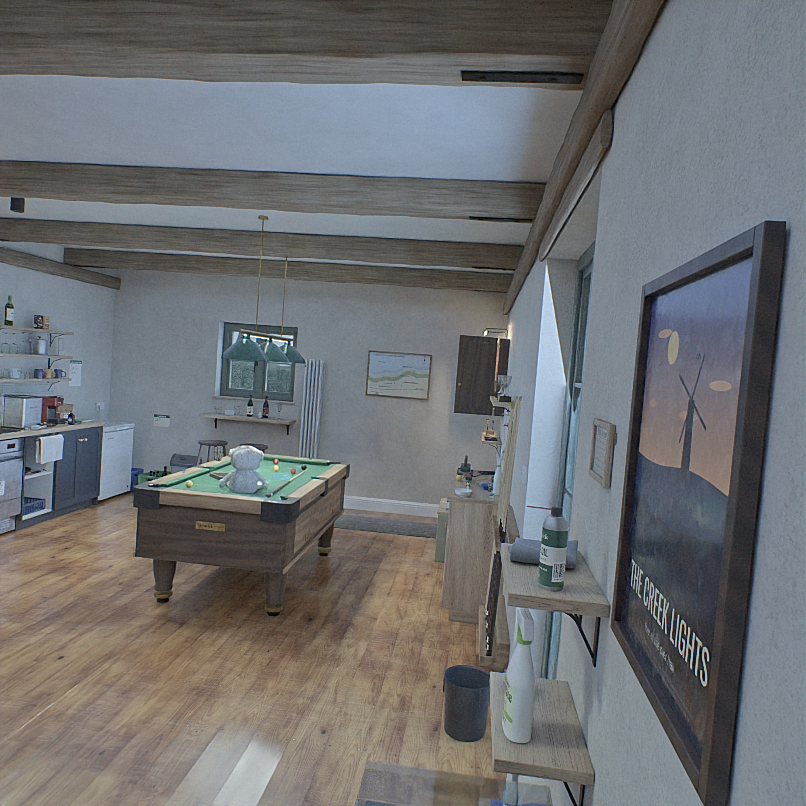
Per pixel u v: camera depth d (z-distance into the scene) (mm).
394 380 7420
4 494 5420
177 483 4455
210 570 5021
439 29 1694
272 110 2599
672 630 816
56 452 5872
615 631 1062
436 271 6337
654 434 969
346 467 5632
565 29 1657
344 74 1845
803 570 541
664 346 954
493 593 3493
